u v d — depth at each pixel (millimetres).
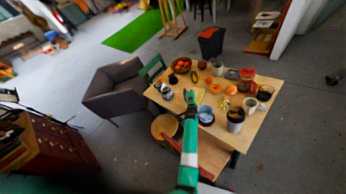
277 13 2061
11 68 4860
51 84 3699
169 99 1144
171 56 2940
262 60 2127
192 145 622
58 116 2723
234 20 3104
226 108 977
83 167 138
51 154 1269
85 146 1902
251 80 900
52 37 4838
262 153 1371
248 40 2525
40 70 4534
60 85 3530
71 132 1973
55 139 1542
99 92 1733
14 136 1359
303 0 1487
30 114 1651
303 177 1202
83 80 3374
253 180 1264
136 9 6056
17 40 6042
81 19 7121
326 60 1829
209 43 2116
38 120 1581
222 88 1100
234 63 2259
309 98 1584
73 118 2557
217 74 1169
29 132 1355
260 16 1961
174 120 1376
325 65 1788
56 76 3938
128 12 6121
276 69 1949
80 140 1957
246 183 1264
